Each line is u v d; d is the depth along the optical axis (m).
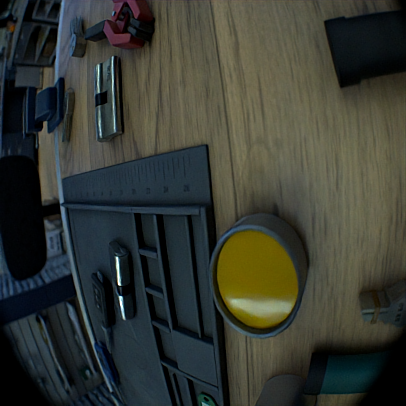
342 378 0.080
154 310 0.183
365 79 0.078
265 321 0.109
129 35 0.154
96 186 0.223
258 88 0.121
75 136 0.257
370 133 0.087
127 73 0.184
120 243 0.204
